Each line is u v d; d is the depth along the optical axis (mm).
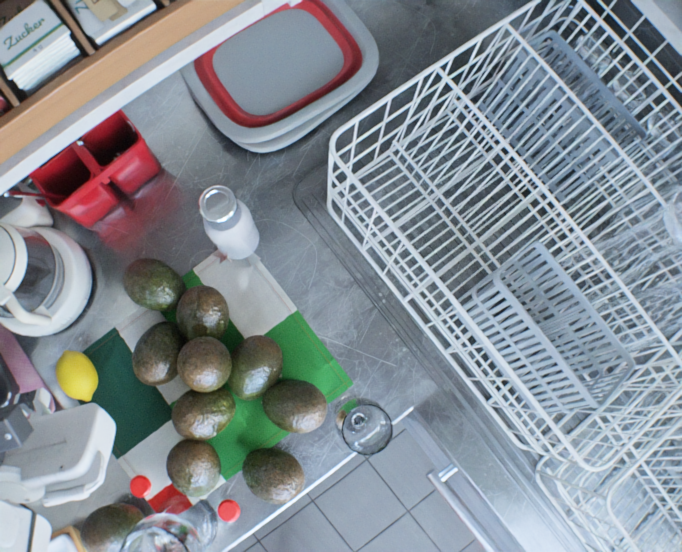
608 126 733
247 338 713
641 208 645
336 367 762
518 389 724
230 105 781
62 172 722
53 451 461
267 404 700
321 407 689
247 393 703
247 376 691
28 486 460
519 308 622
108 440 486
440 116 826
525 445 748
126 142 779
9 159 411
